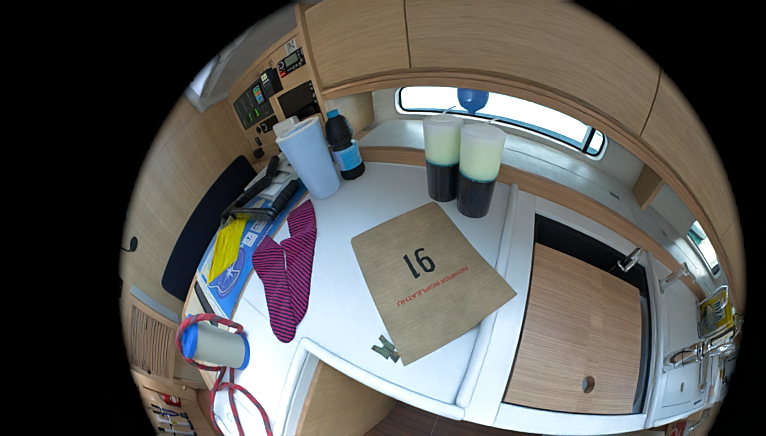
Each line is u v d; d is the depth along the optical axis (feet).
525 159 1.262
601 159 1.212
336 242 0.991
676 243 0.933
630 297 0.777
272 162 1.250
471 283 0.837
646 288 0.840
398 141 1.419
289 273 0.915
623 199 1.126
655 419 0.404
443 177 0.908
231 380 0.628
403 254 0.930
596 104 0.513
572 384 0.643
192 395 2.238
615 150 1.034
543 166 1.230
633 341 0.671
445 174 0.890
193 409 1.867
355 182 1.211
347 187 1.194
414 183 1.158
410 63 0.717
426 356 0.740
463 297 0.820
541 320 0.775
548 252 0.915
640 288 0.889
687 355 0.329
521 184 1.075
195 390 2.482
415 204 1.073
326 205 1.132
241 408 0.587
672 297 0.728
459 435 2.859
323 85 0.871
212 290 0.945
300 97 1.191
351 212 1.080
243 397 0.620
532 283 0.848
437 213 1.030
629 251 0.908
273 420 0.592
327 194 1.136
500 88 0.753
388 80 0.861
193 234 1.392
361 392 1.416
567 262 0.887
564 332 0.743
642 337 0.754
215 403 0.553
